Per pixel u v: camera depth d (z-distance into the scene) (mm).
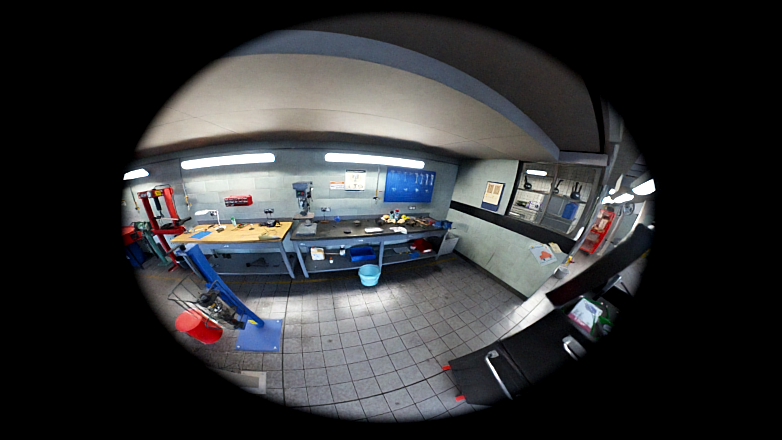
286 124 997
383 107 762
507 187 1877
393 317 1394
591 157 742
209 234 1311
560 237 1202
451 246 2899
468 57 297
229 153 1364
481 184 2321
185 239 1045
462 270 2385
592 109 271
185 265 1261
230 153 1371
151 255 1078
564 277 1838
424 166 2518
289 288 1635
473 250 2547
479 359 470
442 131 1155
